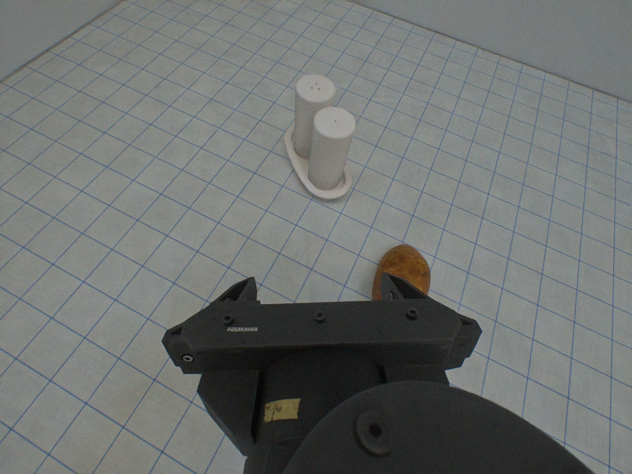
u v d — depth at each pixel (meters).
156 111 0.416
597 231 0.384
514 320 0.325
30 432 0.252
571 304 0.338
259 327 0.114
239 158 0.391
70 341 0.284
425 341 0.107
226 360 0.129
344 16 0.548
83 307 0.298
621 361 0.315
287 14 0.538
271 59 0.481
